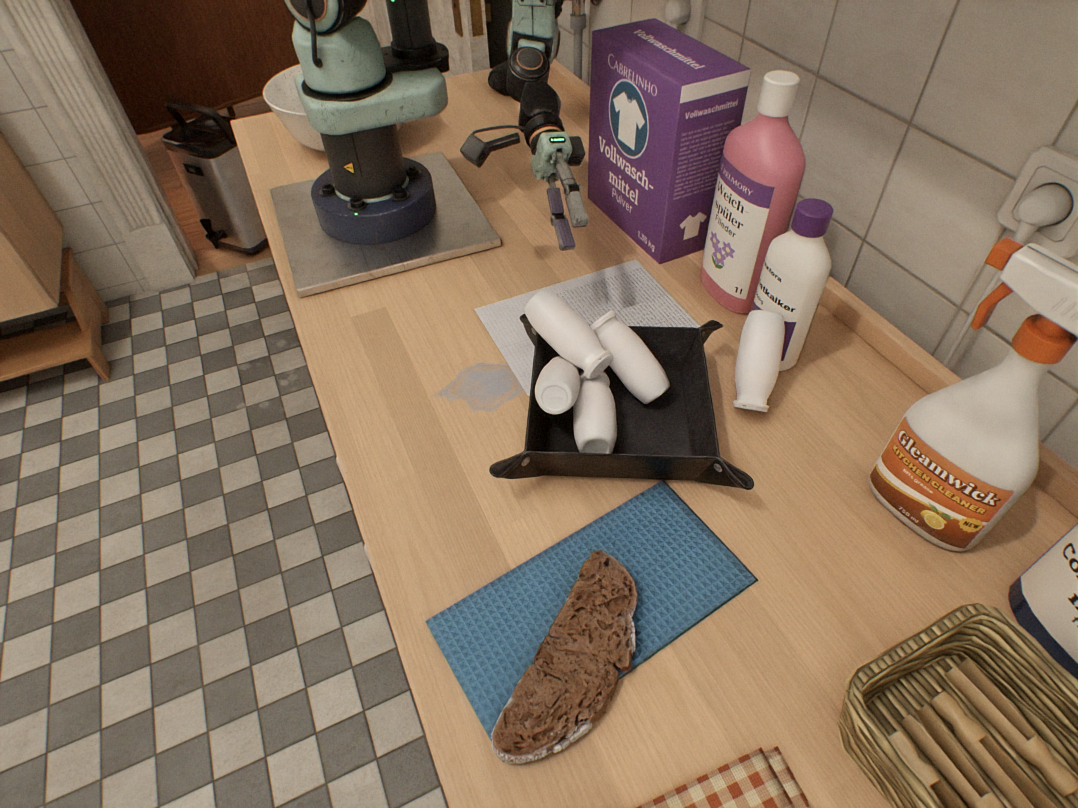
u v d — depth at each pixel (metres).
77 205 2.055
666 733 0.490
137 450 1.838
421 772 1.280
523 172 1.059
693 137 0.764
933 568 0.577
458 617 0.551
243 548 1.622
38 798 1.261
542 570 0.579
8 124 1.845
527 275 0.873
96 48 2.419
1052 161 0.590
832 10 0.758
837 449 0.667
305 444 1.843
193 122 2.265
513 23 0.745
